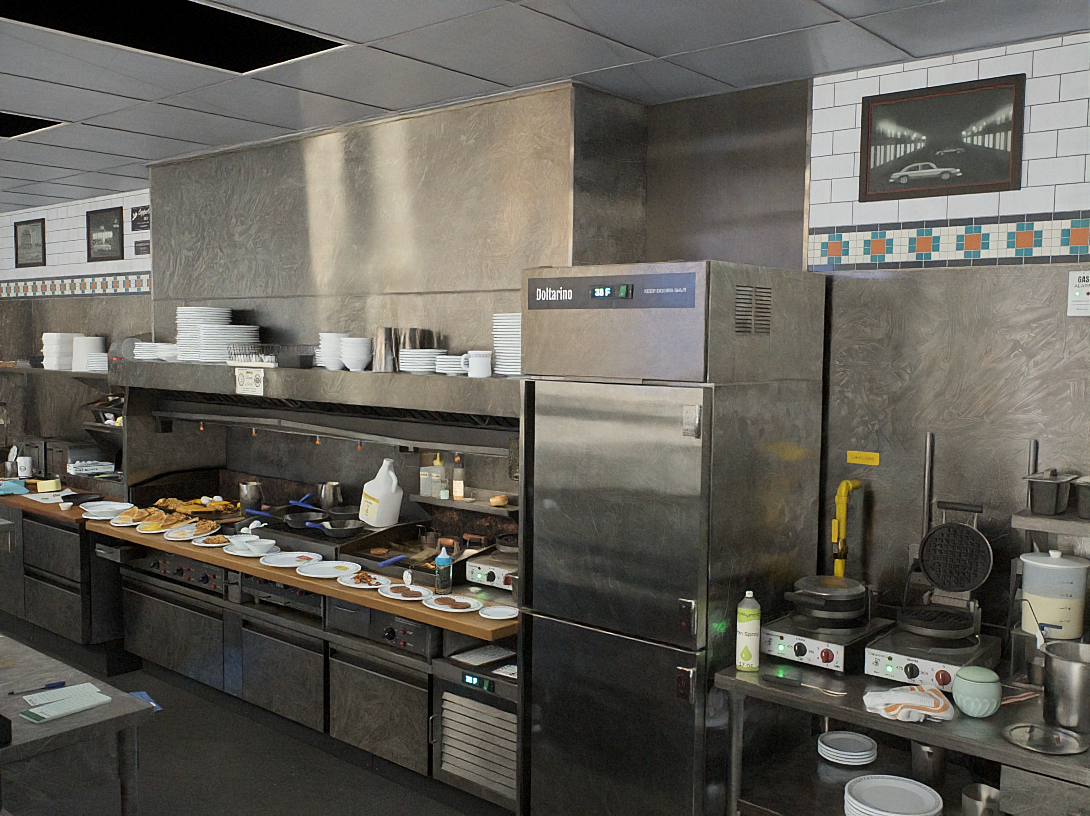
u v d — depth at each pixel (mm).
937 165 3194
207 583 4847
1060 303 2992
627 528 3081
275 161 4696
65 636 5454
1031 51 3011
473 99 3808
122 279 6562
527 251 3735
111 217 6601
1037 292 3031
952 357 3200
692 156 3774
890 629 3142
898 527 3339
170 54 3278
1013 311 3077
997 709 2611
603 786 3190
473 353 3595
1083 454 2972
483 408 3572
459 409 3650
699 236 3772
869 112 3319
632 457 3056
